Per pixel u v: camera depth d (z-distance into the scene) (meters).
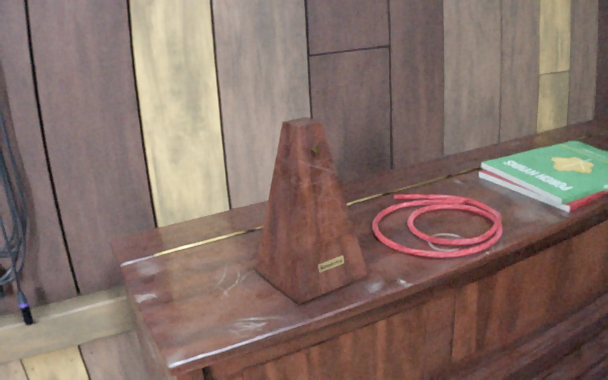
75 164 0.920
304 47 1.071
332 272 0.747
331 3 1.068
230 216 1.000
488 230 0.895
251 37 1.013
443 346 0.898
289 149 0.714
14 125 0.845
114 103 0.924
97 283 1.001
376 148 1.226
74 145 0.909
